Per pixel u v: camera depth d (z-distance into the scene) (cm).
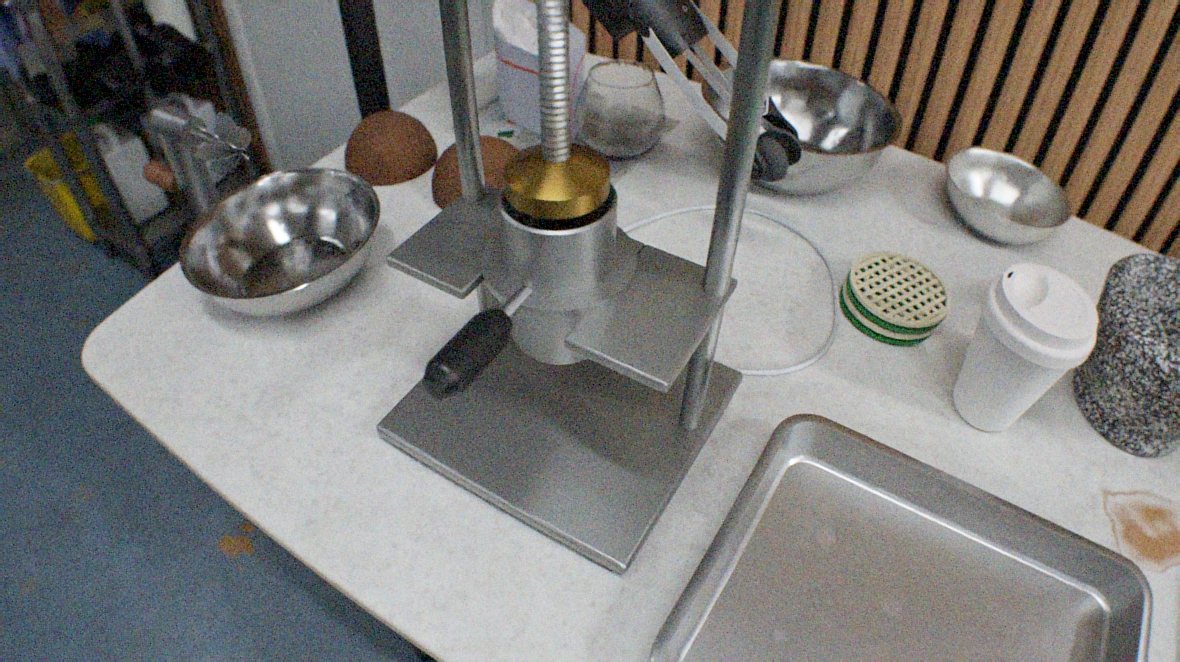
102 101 129.8
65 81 120.1
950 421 51.6
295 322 58.3
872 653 39.1
